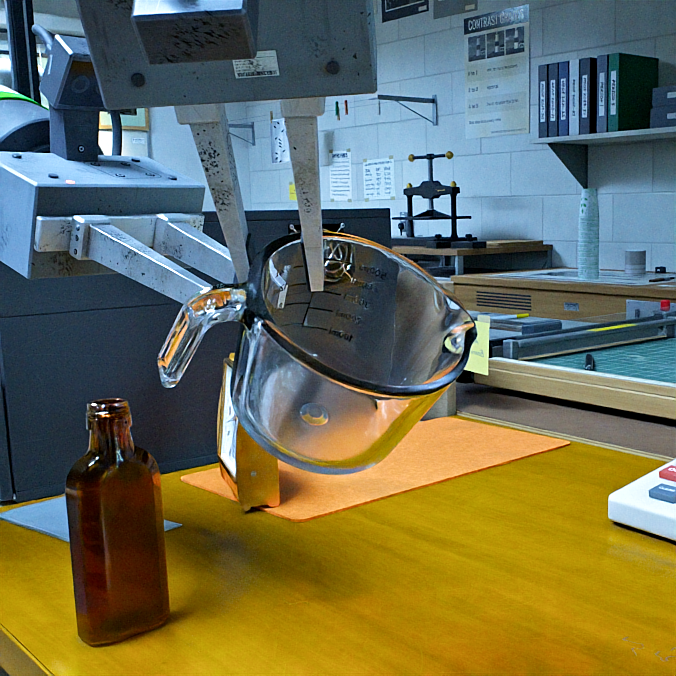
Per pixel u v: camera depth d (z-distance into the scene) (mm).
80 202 614
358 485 989
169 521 889
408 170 5108
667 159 3890
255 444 905
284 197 6040
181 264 696
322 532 856
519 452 1109
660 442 1154
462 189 4815
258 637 648
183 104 456
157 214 661
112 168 665
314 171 504
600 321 3411
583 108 3845
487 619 670
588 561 775
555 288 3541
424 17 4863
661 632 645
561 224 4356
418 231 5110
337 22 436
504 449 1124
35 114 676
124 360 1048
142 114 5775
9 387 974
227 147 499
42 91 644
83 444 1030
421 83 4943
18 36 2023
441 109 4855
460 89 4735
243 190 6299
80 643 644
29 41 2038
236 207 515
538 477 1016
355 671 598
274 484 918
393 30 5055
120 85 448
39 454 1001
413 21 4929
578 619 667
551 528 855
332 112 5548
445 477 1012
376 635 648
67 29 5354
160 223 654
